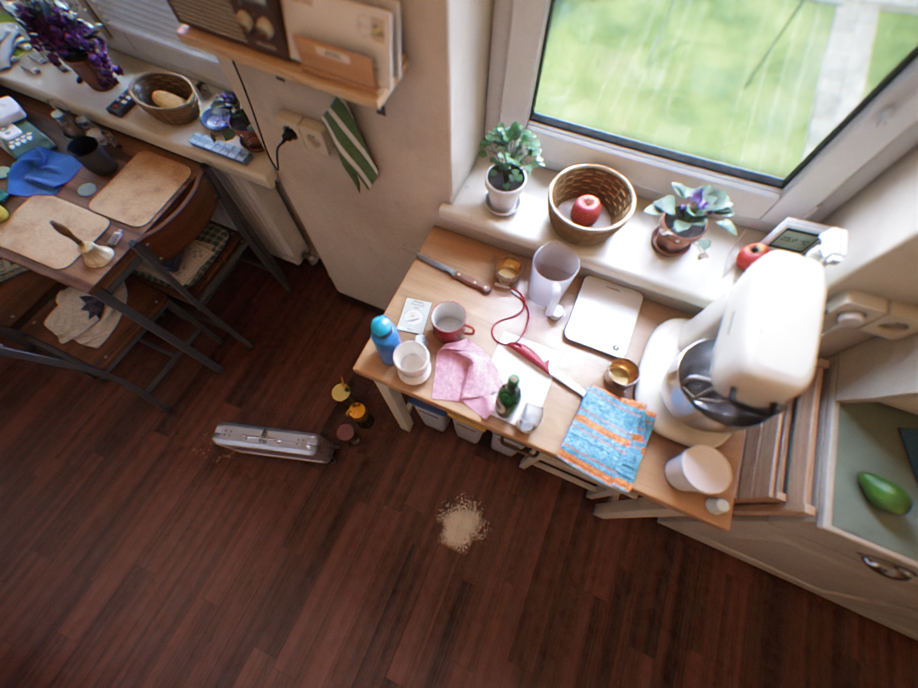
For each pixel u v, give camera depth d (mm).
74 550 1701
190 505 1760
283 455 1752
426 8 758
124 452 1848
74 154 1418
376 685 1520
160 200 1433
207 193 1457
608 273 1113
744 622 1597
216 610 1614
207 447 1853
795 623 1598
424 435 1868
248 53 852
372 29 735
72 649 1578
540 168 1229
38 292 1665
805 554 1193
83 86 1522
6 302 1648
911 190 818
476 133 1147
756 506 1072
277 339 2059
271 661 1551
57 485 1798
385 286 1820
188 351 1747
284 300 2146
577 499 1761
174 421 1900
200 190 1410
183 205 1363
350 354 2026
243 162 1393
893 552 898
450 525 1721
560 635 1576
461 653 1554
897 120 815
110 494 1781
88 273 1322
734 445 1019
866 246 863
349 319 2102
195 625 1597
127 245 1364
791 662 1553
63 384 1971
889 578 1069
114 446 1858
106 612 1618
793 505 968
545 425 1038
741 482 1108
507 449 1684
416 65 857
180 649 1569
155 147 1532
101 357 1558
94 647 1578
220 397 1943
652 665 1543
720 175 1048
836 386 1035
